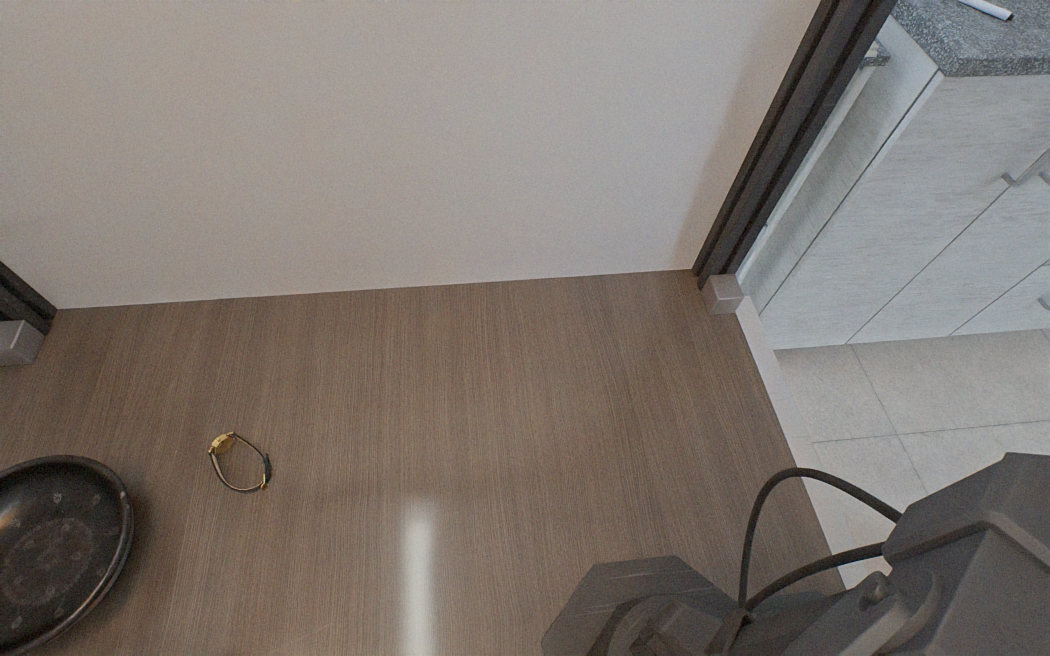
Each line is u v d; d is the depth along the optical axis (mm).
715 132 560
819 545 559
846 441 1391
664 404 639
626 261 724
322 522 551
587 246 689
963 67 734
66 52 423
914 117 813
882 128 871
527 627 507
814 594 525
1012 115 831
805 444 623
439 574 529
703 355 679
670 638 355
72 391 617
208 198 558
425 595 518
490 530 553
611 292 727
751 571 543
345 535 545
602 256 710
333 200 579
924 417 1438
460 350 668
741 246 663
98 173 518
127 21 409
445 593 520
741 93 524
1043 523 126
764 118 549
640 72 493
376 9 422
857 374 1501
